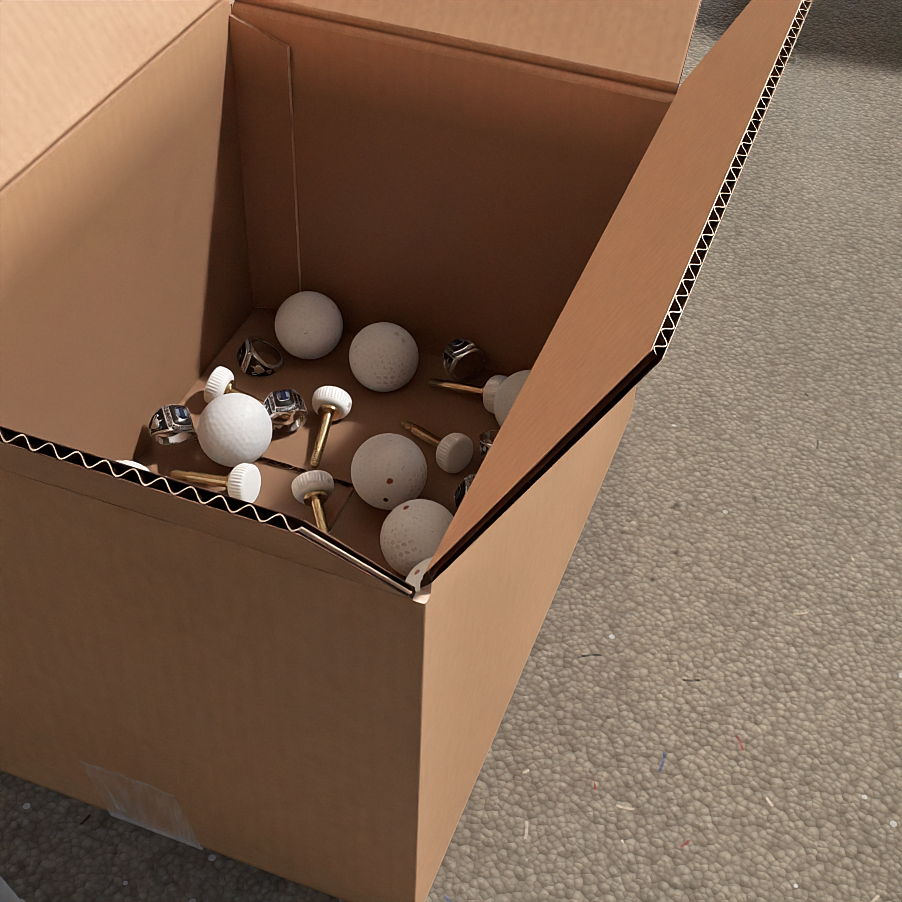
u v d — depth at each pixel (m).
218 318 0.848
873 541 0.772
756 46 0.531
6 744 0.622
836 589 0.744
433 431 0.814
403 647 0.462
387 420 0.820
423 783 0.523
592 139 0.724
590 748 0.664
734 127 0.455
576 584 0.741
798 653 0.711
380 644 0.466
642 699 0.686
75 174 0.651
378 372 0.813
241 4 0.752
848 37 1.226
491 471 0.451
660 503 0.788
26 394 0.662
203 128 0.761
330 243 0.837
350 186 0.803
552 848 0.624
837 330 0.912
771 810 0.642
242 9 0.752
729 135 0.453
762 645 0.714
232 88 0.781
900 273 0.963
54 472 0.393
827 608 0.734
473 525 0.418
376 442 0.747
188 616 0.498
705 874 0.617
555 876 0.614
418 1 0.722
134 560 0.488
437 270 0.820
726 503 0.790
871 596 0.742
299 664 0.492
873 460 0.821
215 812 0.591
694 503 0.789
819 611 0.733
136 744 0.577
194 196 0.773
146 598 0.501
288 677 0.500
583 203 0.752
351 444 0.804
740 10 1.258
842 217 1.012
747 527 0.776
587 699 0.685
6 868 0.608
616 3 0.695
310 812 0.560
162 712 0.551
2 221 0.605
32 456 0.352
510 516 0.544
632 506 0.786
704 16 1.247
